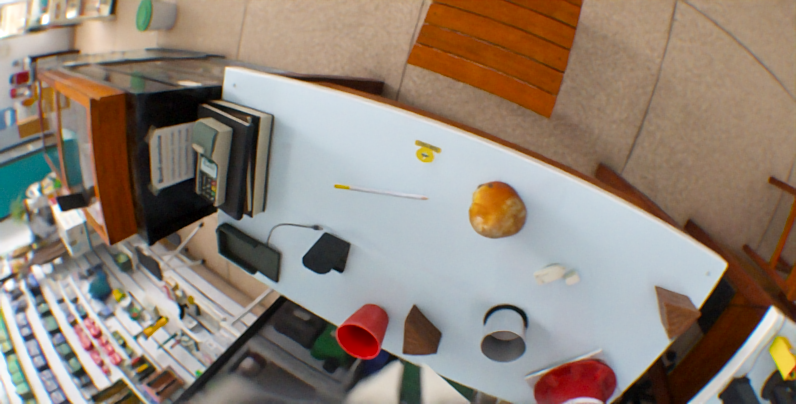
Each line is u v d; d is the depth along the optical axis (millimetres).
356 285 722
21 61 1675
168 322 1641
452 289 627
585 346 552
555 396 546
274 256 773
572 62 952
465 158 523
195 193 756
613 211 449
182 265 2069
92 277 1757
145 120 526
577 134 1043
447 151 531
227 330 1578
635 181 999
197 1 1459
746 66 574
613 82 911
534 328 586
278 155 674
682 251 408
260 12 1345
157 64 1072
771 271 575
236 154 605
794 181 554
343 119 583
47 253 1538
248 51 1457
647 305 468
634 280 467
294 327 973
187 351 1634
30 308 1221
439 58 746
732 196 791
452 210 567
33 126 822
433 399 100
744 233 791
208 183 635
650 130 906
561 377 570
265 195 723
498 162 503
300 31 1312
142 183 567
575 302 531
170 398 1320
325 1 1213
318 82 816
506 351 569
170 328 1668
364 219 647
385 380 119
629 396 1159
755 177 699
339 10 1209
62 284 1525
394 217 618
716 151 783
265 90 626
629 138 957
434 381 121
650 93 857
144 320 1575
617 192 627
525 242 533
